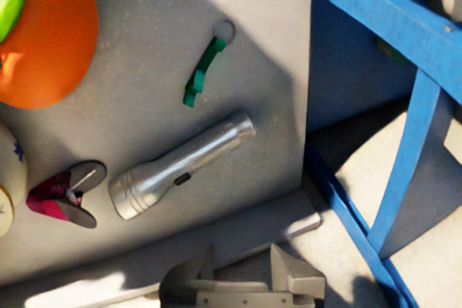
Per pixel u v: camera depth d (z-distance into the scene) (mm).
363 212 466
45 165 307
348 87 547
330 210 476
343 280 397
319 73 505
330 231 451
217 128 342
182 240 439
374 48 516
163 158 339
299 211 455
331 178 507
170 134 346
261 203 473
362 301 372
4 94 165
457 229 416
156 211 406
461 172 345
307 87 376
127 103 306
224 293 158
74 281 398
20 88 163
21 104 179
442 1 456
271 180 450
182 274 182
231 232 442
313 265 418
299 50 342
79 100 284
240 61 325
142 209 333
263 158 419
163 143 349
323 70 505
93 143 316
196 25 286
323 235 448
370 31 491
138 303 398
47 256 383
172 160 334
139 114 318
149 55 286
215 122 358
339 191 488
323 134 587
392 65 556
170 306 158
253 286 170
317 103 542
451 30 202
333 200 458
